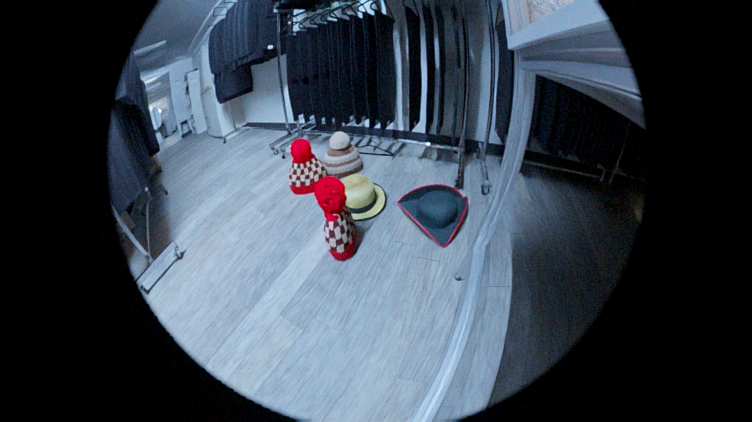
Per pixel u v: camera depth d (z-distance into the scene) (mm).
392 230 771
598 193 623
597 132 457
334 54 990
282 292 482
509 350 201
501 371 143
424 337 345
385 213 865
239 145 1770
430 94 948
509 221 712
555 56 99
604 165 476
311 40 992
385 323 408
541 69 133
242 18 876
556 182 882
